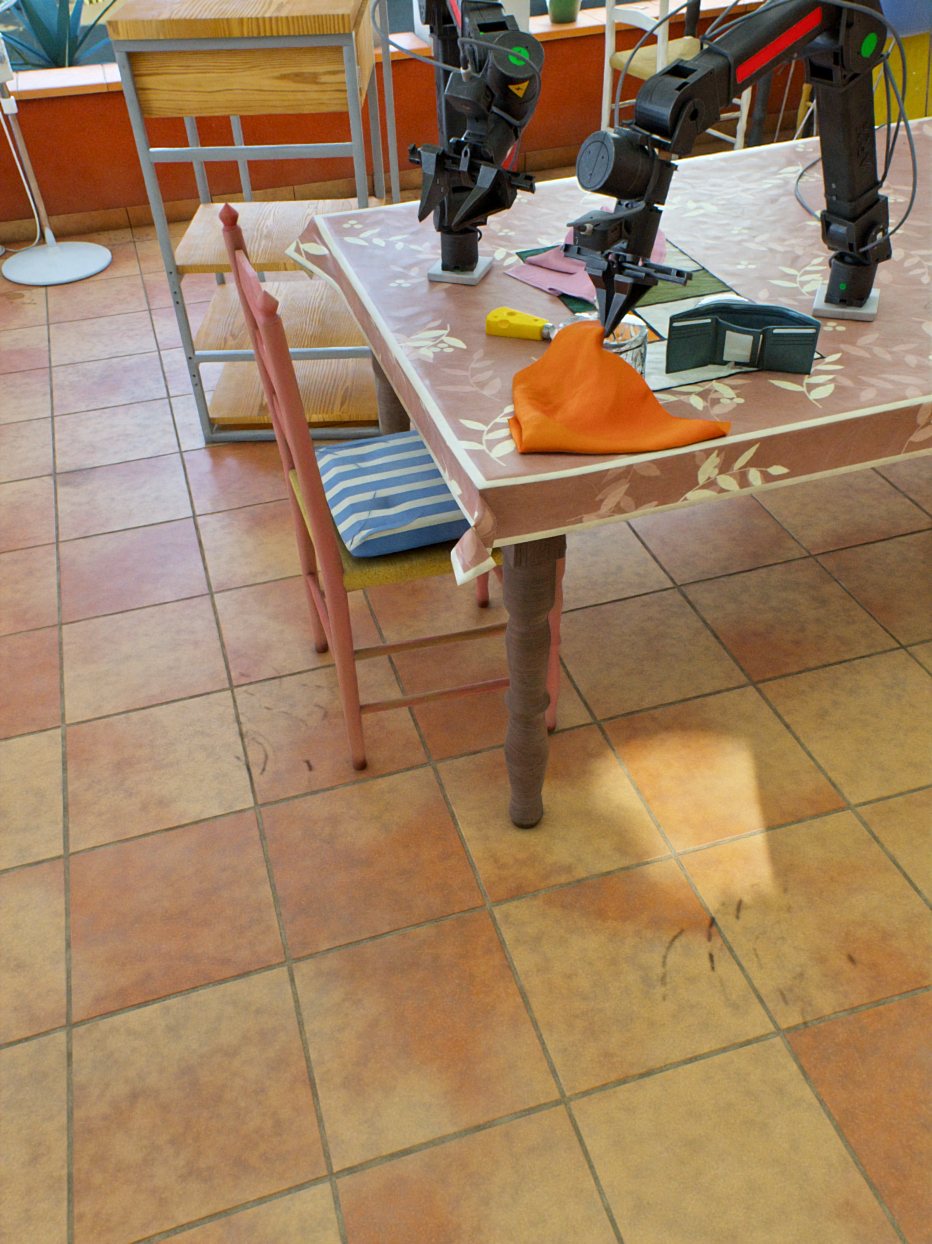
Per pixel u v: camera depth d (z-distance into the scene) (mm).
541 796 1775
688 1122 1413
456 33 1497
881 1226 1316
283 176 4169
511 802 1773
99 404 3035
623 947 1613
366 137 4169
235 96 2305
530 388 1386
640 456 1267
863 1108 1421
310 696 2068
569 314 1599
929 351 1446
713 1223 1322
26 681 2139
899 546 2353
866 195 1412
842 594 2235
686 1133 1403
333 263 1918
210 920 1683
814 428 1307
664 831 1778
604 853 1748
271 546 2463
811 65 1307
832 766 1872
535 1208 1341
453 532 1655
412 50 4012
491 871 1730
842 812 1794
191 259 2573
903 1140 1389
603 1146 1394
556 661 1844
